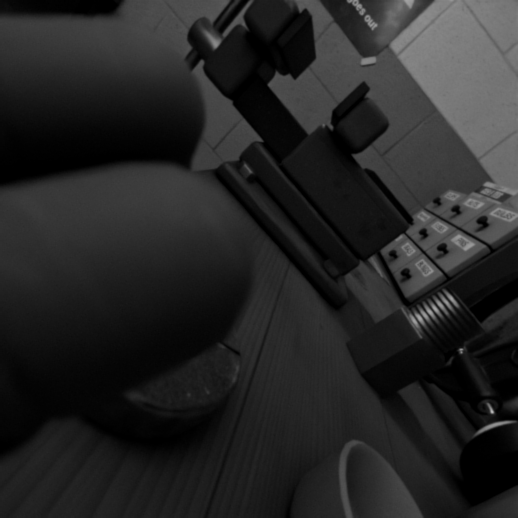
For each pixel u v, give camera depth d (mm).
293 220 306
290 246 277
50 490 64
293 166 291
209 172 267
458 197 940
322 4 1073
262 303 187
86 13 1160
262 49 275
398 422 232
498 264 648
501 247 648
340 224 298
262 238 263
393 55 1080
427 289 699
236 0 290
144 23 1193
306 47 290
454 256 704
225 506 90
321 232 303
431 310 227
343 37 1089
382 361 228
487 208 770
